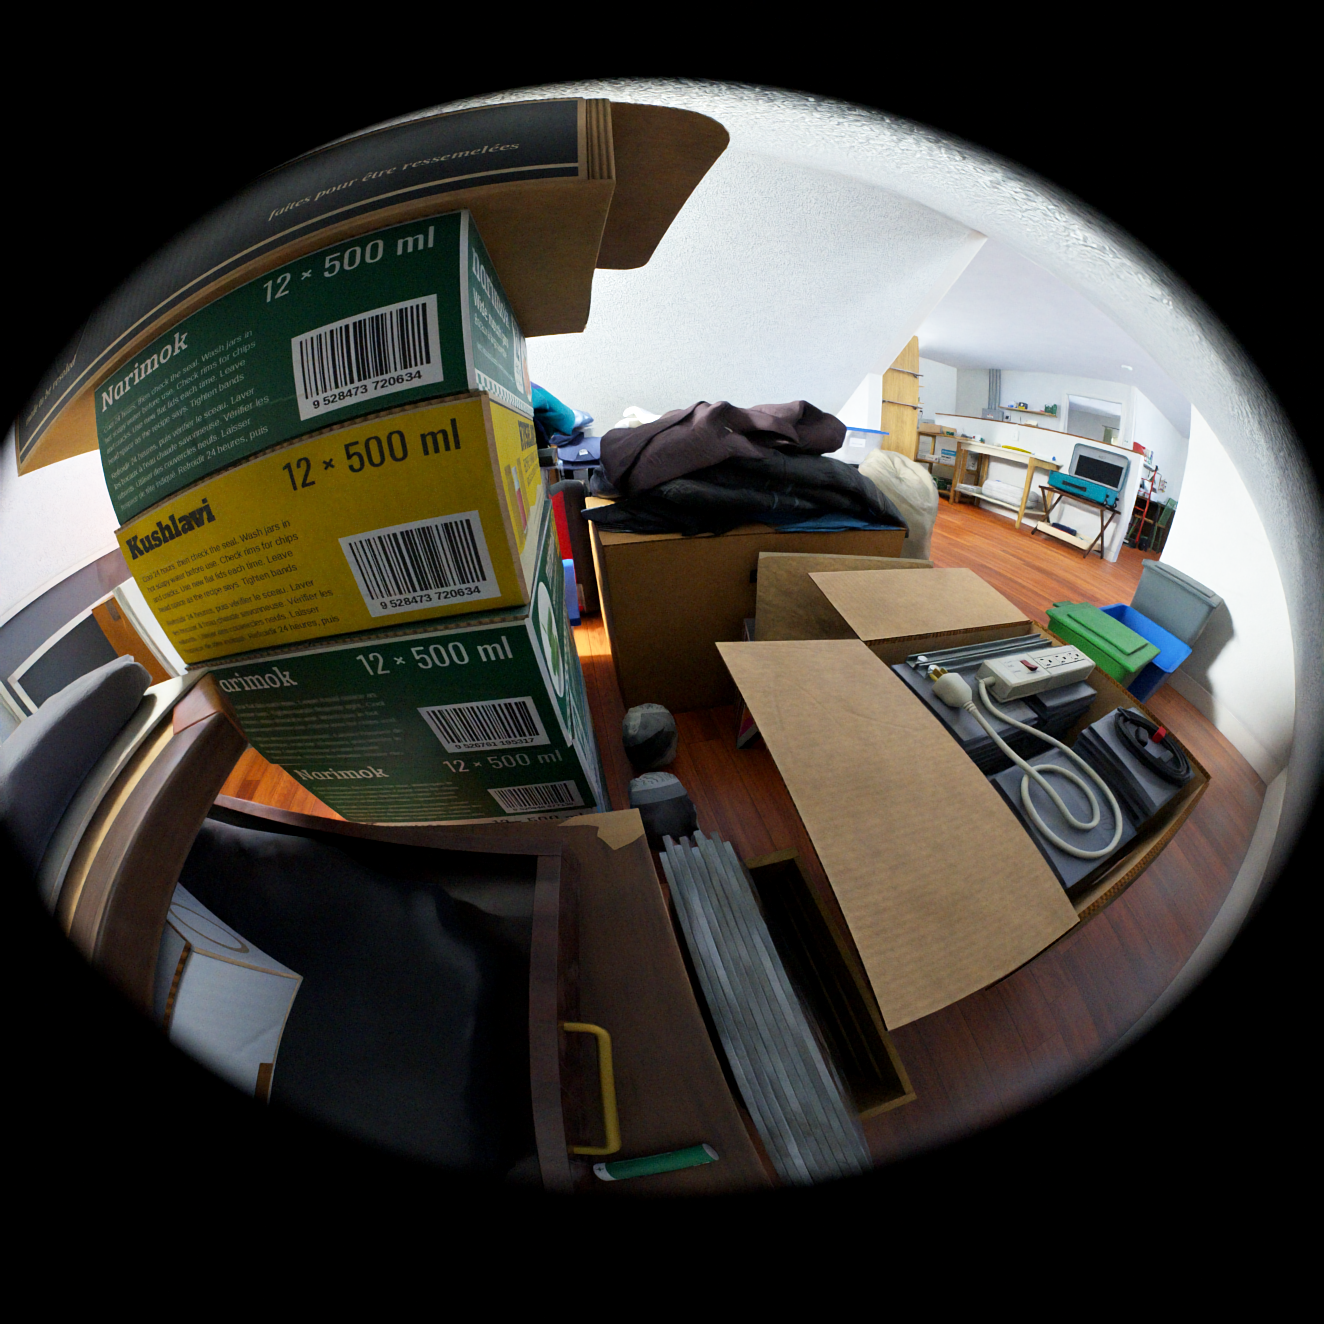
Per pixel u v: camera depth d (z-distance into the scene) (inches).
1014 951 4.19
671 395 80.52
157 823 2.09
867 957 5.12
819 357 67.62
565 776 12.61
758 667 14.55
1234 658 15.53
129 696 3.80
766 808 24.45
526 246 4.82
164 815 2.28
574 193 2.71
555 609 13.86
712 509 23.53
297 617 7.13
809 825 8.50
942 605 19.23
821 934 10.49
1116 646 18.43
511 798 13.02
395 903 4.29
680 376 73.80
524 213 3.24
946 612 18.71
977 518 102.03
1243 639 13.92
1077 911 4.84
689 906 7.03
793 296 48.63
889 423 83.36
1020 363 104.22
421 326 4.31
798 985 6.71
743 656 15.15
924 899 6.22
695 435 20.91
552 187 2.40
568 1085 2.20
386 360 4.58
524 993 4.32
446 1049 2.13
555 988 3.77
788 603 24.95
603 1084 2.24
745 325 57.83
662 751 25.72
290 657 7.42
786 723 11.88
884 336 57.97
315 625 7.36
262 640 7.17
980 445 94.55
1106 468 62.43
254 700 7.92
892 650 17.56
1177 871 8.34
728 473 23.00
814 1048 3.43
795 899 12.88
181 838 2.37
